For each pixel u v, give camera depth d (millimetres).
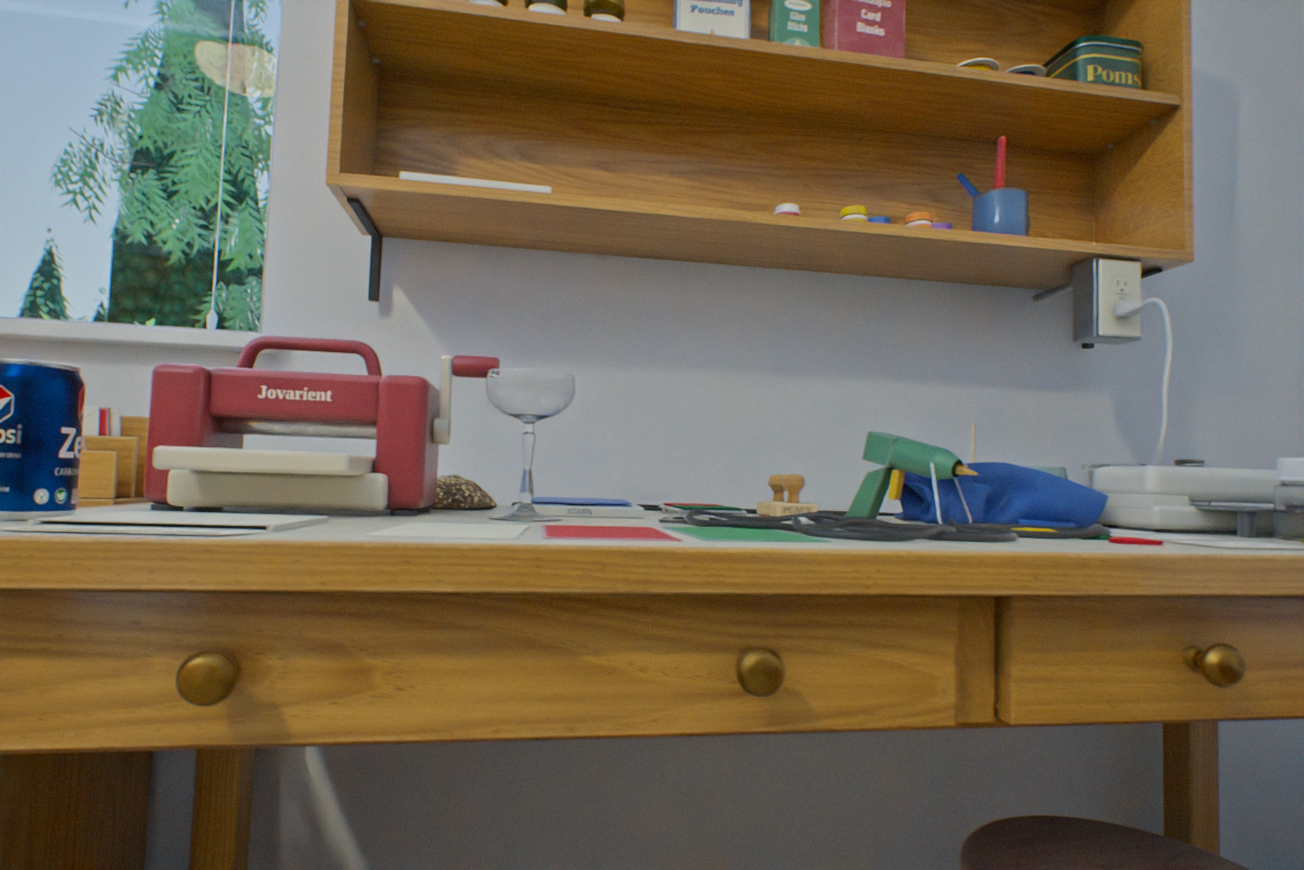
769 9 1094
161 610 459
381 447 735
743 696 516
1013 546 582
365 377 752
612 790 1089
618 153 1114
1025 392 1236
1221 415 1296
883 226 989
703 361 1148
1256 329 1317
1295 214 1344
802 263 1129
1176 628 575
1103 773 1221
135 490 939
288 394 736
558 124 1101
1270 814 1269
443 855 1046
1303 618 595
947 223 1088
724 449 1145
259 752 1014
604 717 500
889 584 507
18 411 526
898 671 536
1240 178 1329
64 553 425
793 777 1135
